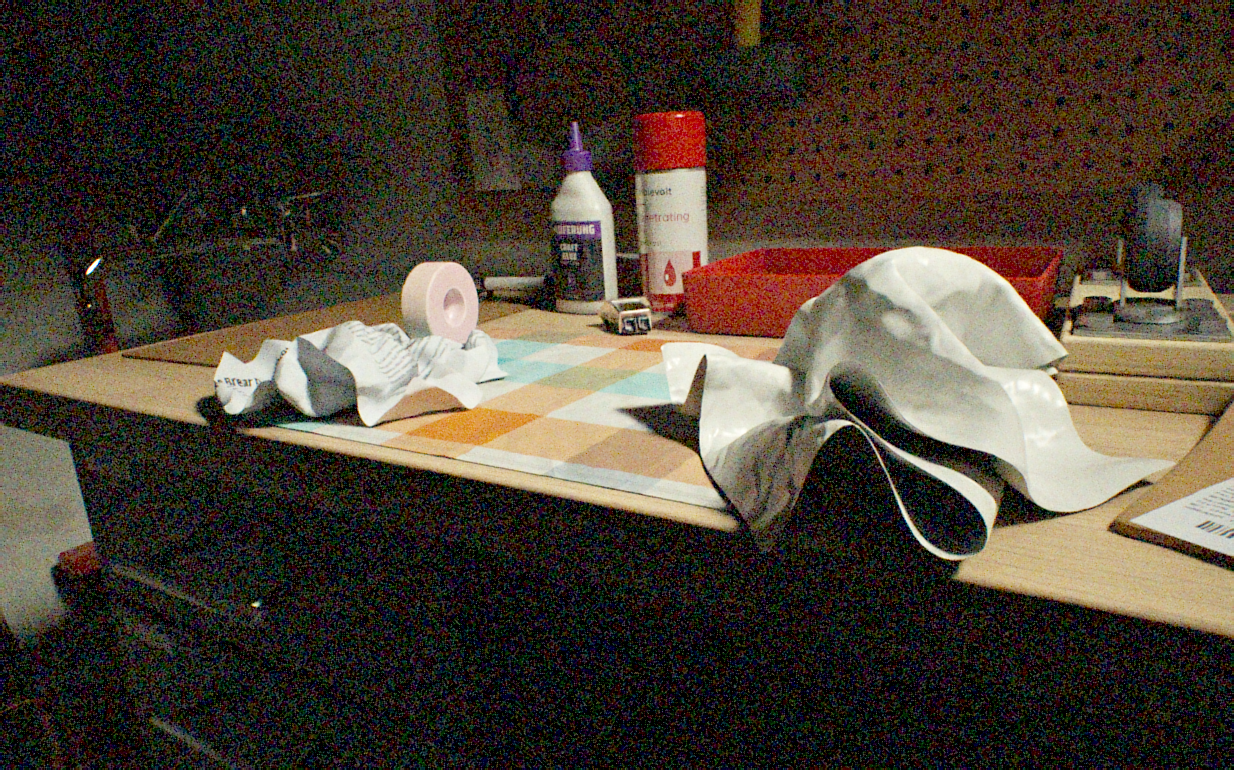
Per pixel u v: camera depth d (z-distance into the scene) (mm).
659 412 461
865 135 760
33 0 1241
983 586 270
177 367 656
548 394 511
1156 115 641
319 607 542
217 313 1424
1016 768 865
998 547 289
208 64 1269
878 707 934
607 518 350
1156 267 430
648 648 660
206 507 587
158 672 703
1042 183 694
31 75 1243
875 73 742
